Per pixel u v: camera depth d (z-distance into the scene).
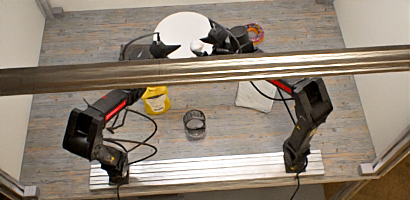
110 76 0.765
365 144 1.486
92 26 1.758
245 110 1.556
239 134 1.508
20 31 1.516
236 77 0.791
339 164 1.450
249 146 1.485
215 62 0.782
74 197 1.405
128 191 1.407
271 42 1.711
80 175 1.435
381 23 1.358
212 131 1.515
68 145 1.039
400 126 1.273
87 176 1.433
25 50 1.550
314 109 1.067
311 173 1.402
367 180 1.502
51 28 1.754
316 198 2.084
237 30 1.239
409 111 1.213
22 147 1.471
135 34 1.736
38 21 1.697
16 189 1.318
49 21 1.773
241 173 1.404
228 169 1.411
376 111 1.439
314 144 1.487
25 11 1.572
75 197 1.406
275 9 1.798
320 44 1.705
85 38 1.727
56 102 1.578
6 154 1.348
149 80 0.789
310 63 0.776
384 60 0.779
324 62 0.777
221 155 1.469
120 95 1.155
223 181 1.400
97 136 1.031
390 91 1.325
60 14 1.758
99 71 0.781
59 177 1.432
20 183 1.349
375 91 1.437
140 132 1.514
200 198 2.087
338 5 1.750
